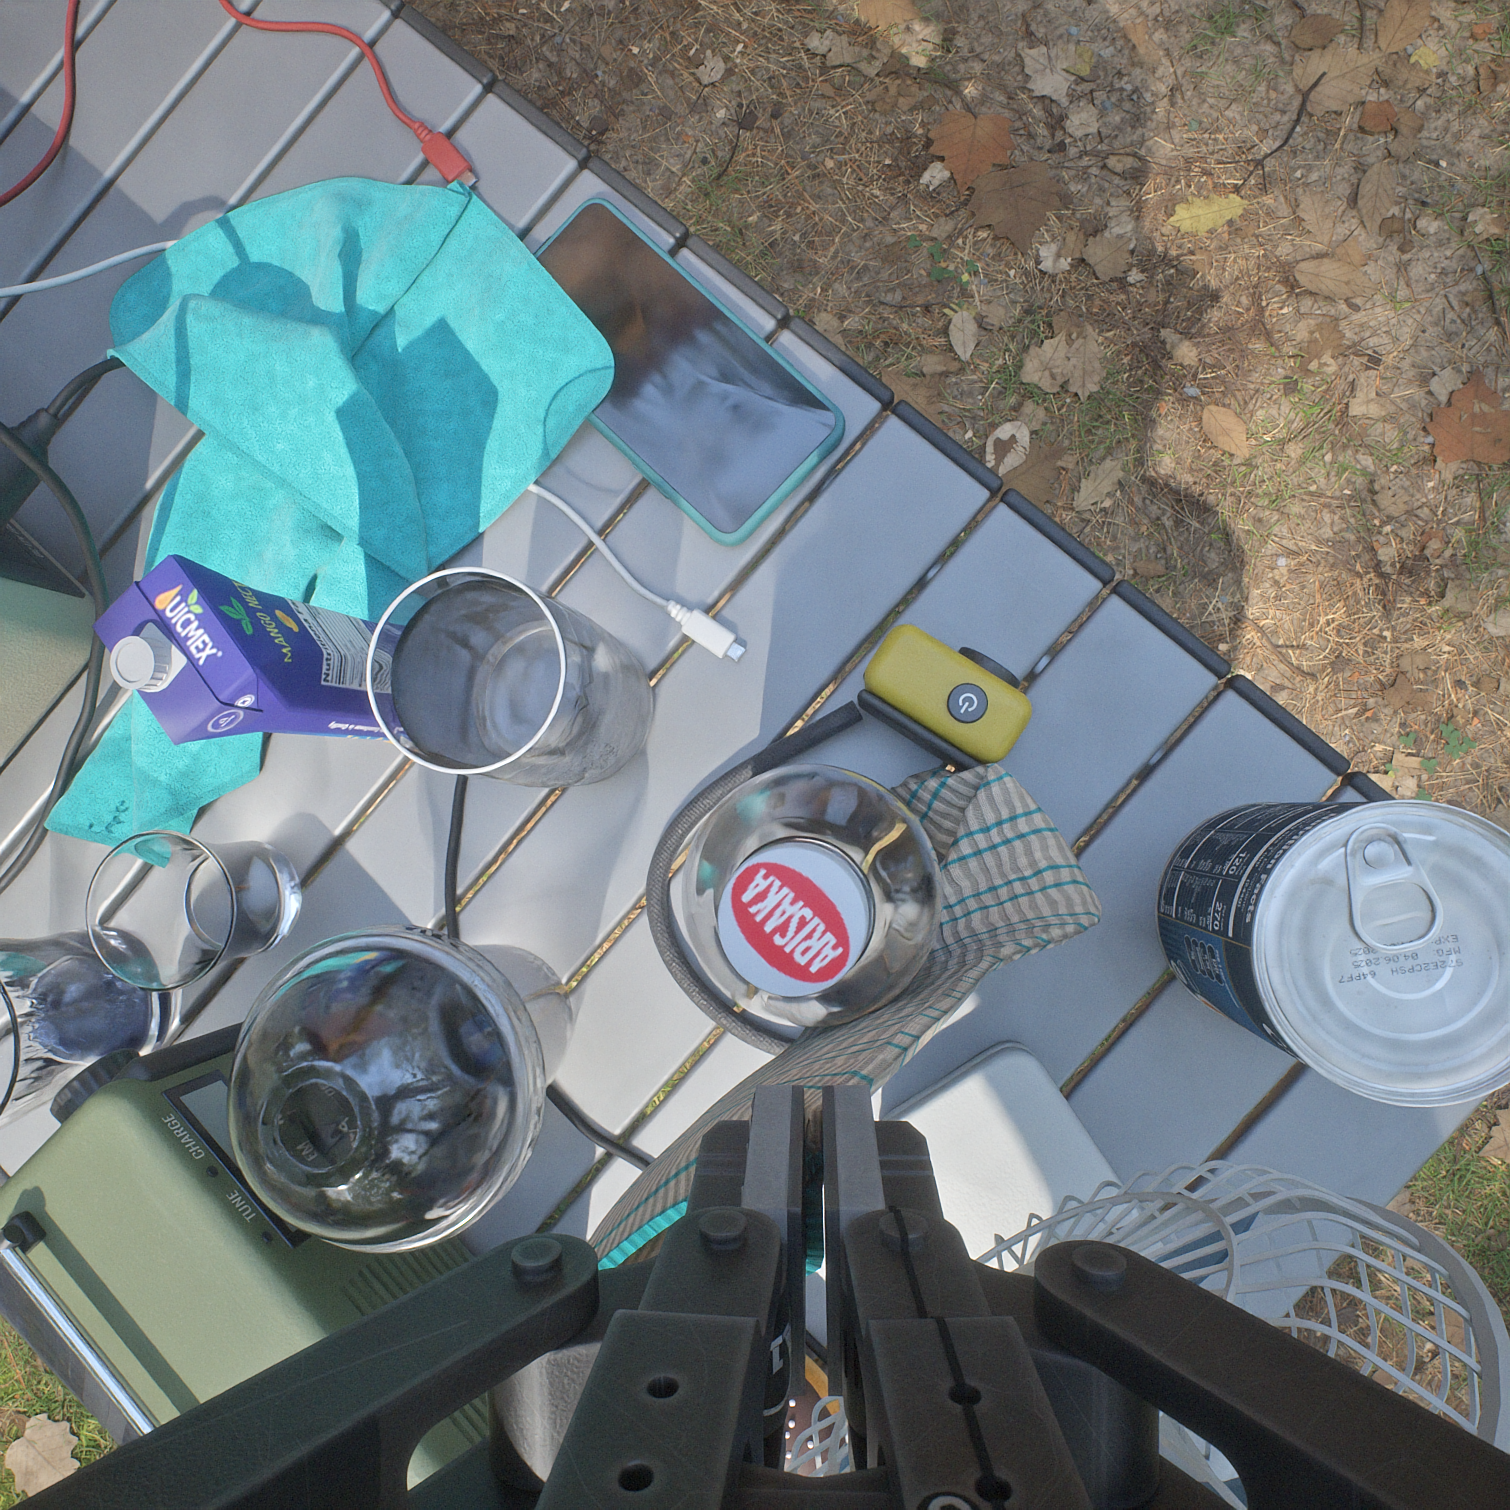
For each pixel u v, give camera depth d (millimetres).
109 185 509
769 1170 129
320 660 352
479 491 469
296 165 494
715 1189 132
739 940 230
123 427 498
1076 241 1063
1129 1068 429
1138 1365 94
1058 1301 101
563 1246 112
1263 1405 86
